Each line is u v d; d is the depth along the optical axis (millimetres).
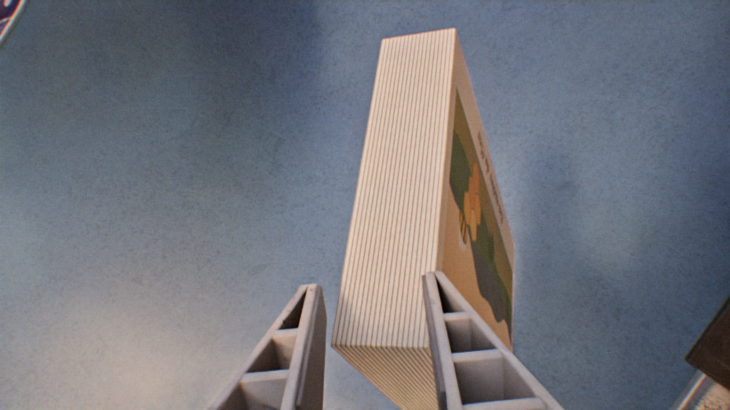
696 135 448
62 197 535
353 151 493
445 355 112
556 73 473
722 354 383
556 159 464
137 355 502
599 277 446
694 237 438
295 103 508
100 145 535
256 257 495
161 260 509
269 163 504
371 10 507
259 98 514
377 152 175
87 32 554
